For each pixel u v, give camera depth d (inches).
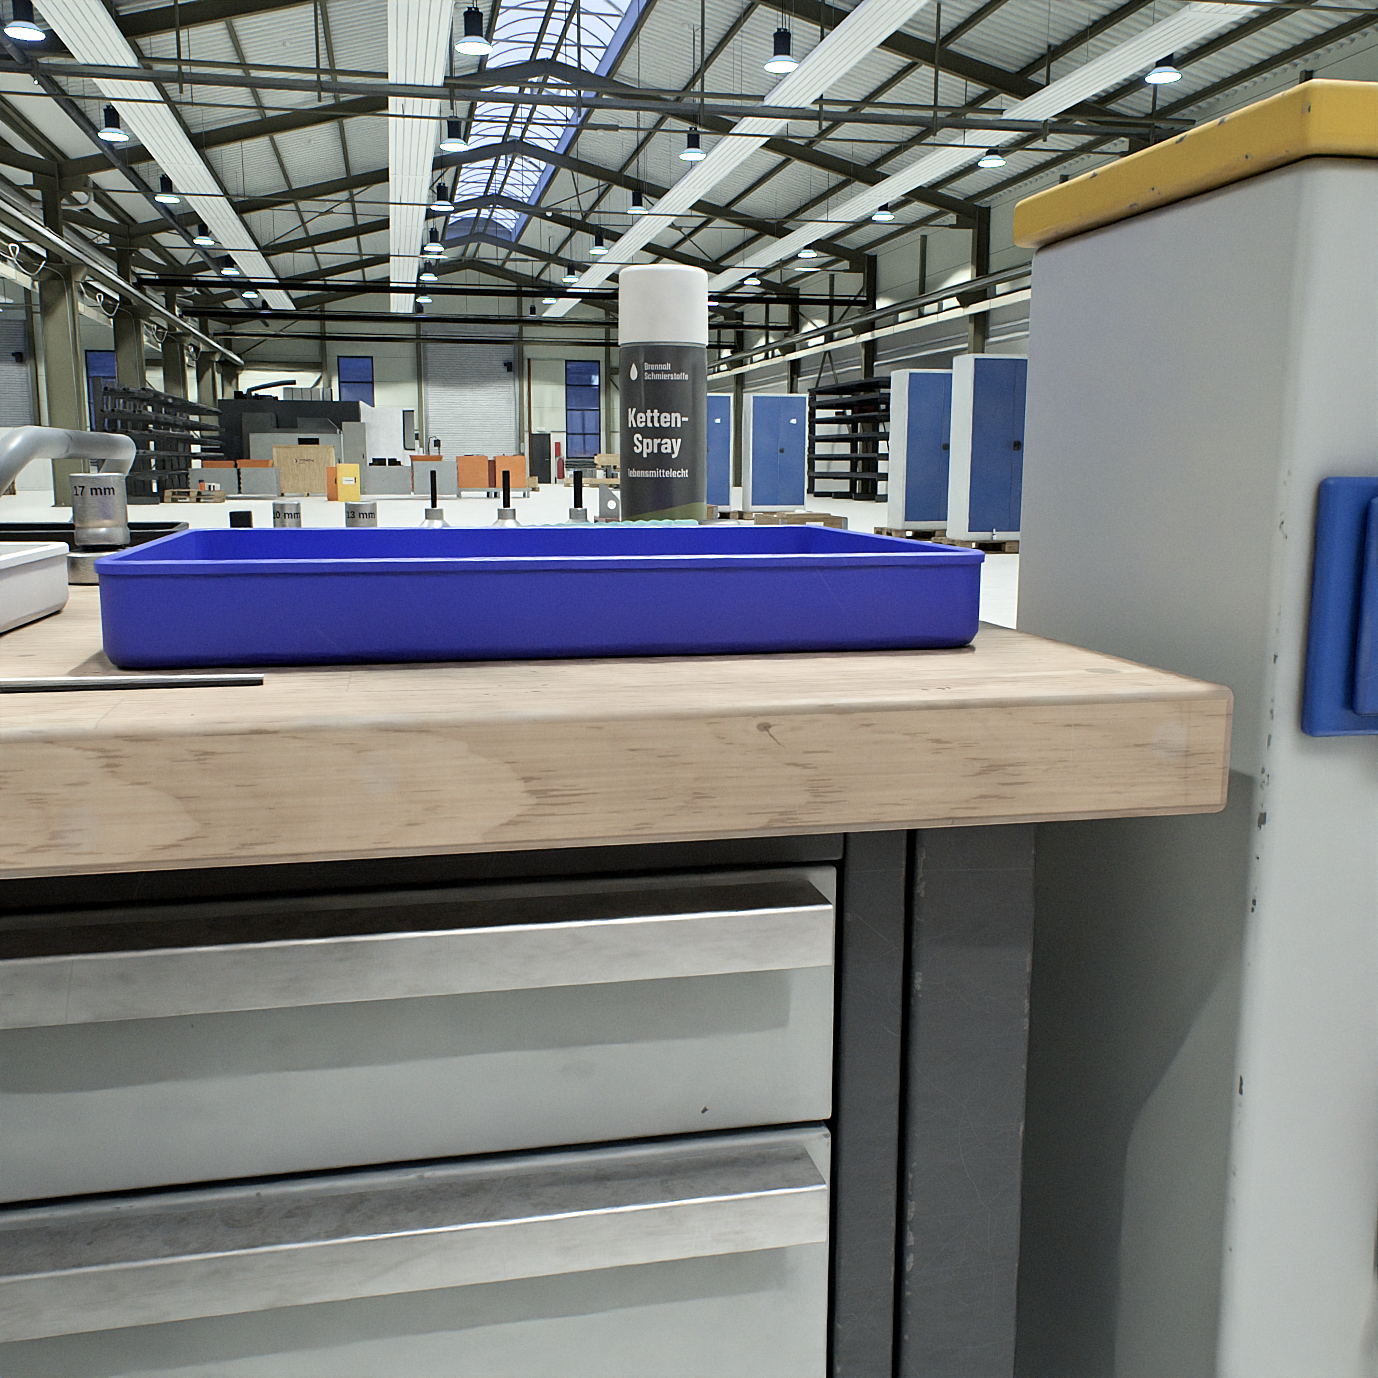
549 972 16.09
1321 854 18.16
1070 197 21.85
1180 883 19.76
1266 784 17.88
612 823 14.93
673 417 37.77
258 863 14.26
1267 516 17.55
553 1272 16.70
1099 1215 22.42
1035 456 23.79
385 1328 17.46
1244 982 18.39
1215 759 16.35
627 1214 16.79
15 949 15.12
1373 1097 18.95
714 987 17.65
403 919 16.12
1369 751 18.06
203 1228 16.30
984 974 18.30
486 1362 17.82
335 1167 17.01
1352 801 18.13
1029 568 24.14
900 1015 18.24
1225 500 18.42
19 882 15.64
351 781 14.28
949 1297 18.98
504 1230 16.48
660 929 16.29
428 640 17.72
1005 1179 18.87
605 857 17.03
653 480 38.04
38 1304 15.46
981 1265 19.00
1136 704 16.02
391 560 17.43
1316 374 17.04
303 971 15.48
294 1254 15.99
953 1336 19.09
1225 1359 19.21
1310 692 17.50
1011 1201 18.94
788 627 18.70
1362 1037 18.76
